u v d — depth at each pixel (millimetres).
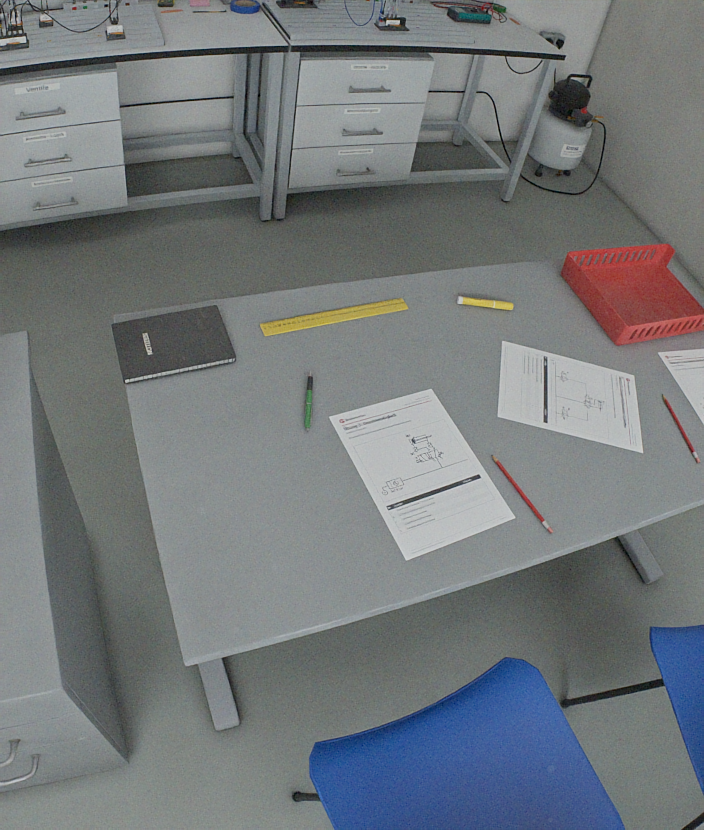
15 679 811
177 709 1487
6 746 1009
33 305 2251
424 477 1119
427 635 1696
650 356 1405
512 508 1103
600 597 1827
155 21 2100
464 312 1402
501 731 1118
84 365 2110
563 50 3154
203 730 1465
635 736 1571
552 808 1039
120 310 2289
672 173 2933
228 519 1019
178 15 2208
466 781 1063
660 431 1264
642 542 1917
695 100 2686
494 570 1024
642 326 1374
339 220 2796
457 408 1227
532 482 1143
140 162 2909
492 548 1049
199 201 2582
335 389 1216
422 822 1008
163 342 1217
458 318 1387
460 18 2515
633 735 1573
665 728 1591
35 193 2234
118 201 2395
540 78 2607
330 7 2379
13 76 1925
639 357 1396
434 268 2672
